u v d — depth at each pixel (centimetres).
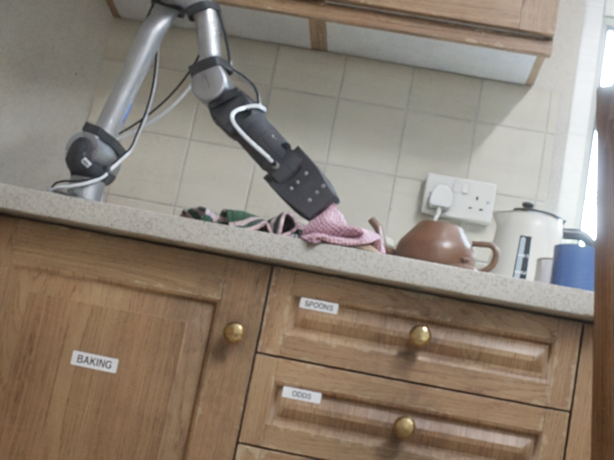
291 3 241.4
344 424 190.1
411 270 191.3
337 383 191.4
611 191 78.7
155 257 198.8
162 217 196.4
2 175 267.4
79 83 271.9
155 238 197.0
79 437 192.0
